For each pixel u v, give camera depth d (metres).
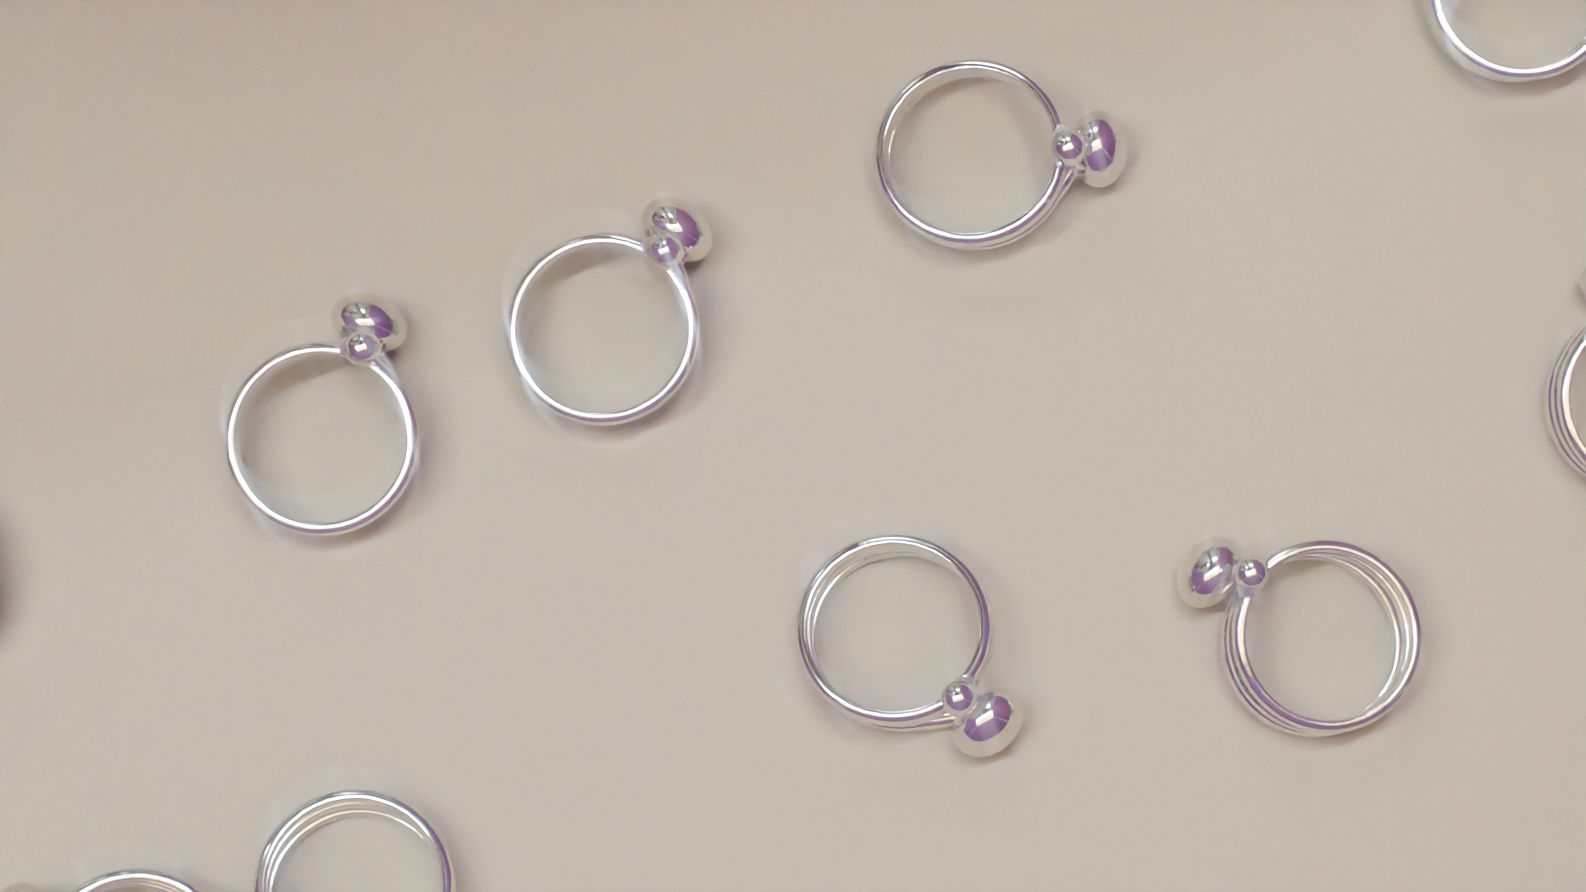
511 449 0.485
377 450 0.485
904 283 0.489
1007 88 0.493
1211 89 0.494
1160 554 0.484
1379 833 0.480
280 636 0.481
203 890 0.476
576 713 0.480
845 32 0.494
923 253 0.490
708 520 0.484
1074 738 0.481
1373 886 0.478
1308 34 0.495
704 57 0.493
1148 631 0.483
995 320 0.489
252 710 0.480
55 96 0.491
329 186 0.490
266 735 0.479
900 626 0.483
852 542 0.478
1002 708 0.473
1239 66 0.494
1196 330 0.489
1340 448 0.487
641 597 0.483
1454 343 0.489
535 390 0.479
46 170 0.490
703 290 0.489
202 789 0.478
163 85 0.492
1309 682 0.482
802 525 0.484
